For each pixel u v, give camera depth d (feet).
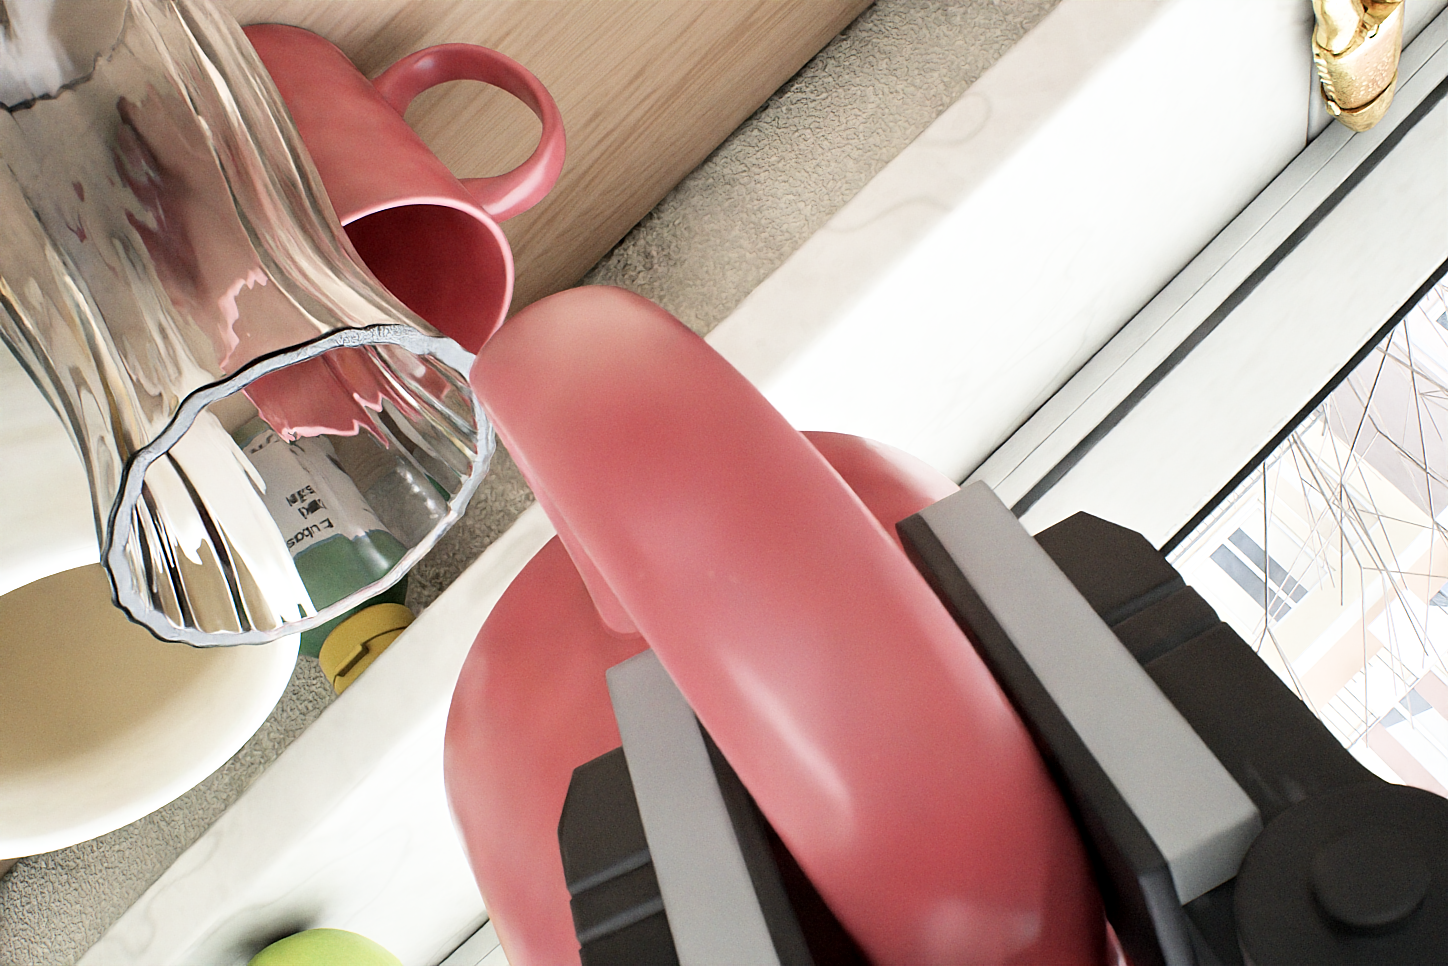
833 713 0.209
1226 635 0.234
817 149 1.651
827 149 1.646
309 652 1.430
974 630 0.245
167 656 1.234
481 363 0.309
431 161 1.066
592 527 0.237
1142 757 0.204
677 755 0.251
